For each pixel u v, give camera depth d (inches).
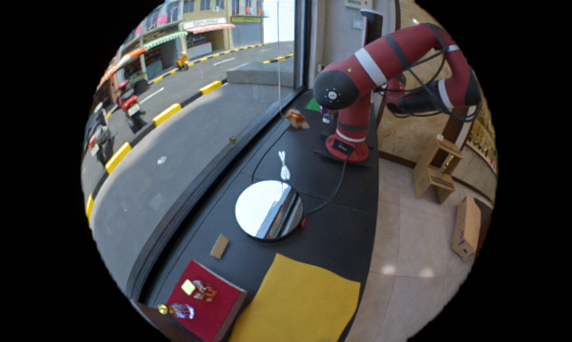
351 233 19.05
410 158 55.33
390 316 22.30
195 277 12.04
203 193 21.42
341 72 13.51
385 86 21.95
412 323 17.21
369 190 23.77
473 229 25.61
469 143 37.59
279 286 14.69
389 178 54.17
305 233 19.28
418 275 28.72
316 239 18.69
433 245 34.02
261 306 12.93
